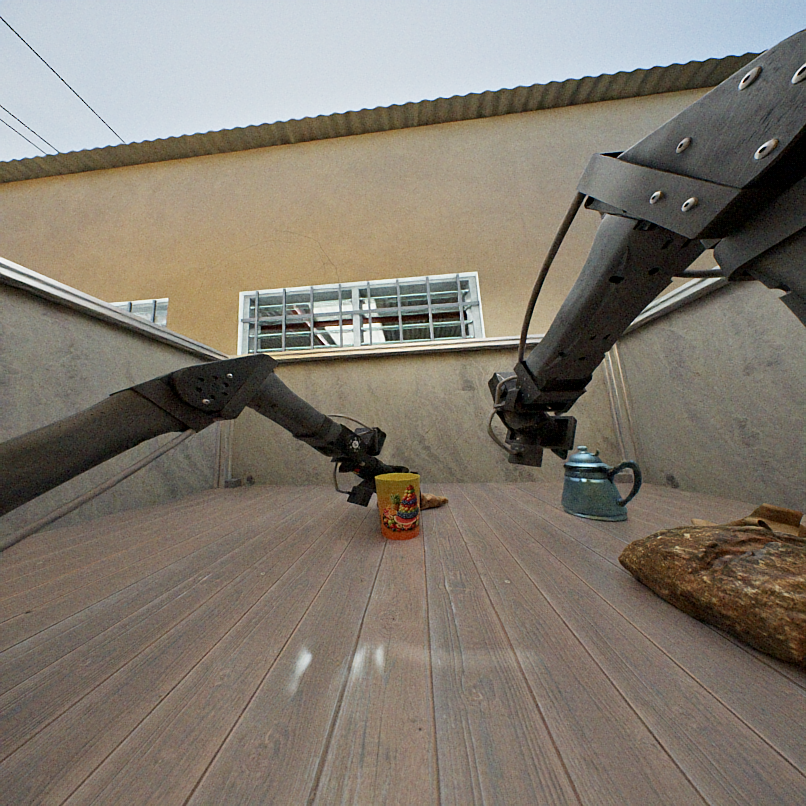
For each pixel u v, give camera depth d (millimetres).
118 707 162
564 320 240
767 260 106
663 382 709
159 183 1484
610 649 194
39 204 1546
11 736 148
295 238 1341
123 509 639
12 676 187
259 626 229
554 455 853
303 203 1370
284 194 1390
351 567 328
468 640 206
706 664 179
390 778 125
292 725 149
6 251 1513
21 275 477
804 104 85
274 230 1360
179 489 792
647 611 232
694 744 134
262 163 1436
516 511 539
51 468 177
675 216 124
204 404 249
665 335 694
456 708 155
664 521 454
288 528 479
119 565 353
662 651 190
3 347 469
